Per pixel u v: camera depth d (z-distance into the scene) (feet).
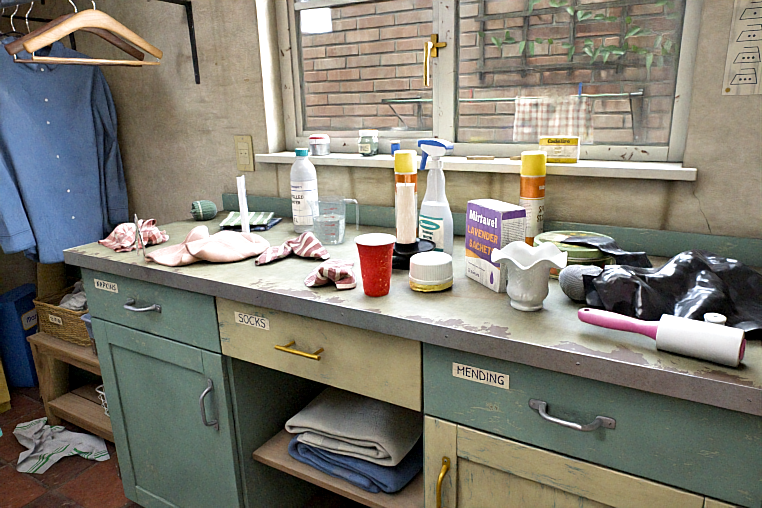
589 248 3.562
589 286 3.109
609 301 2.996
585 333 2.825
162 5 6.110
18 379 8.428
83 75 6.363
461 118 10.129
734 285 3.095
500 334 2.846
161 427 4.905
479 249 3.566
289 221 5.644
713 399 2.354
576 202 4.347
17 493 6.144
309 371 3.709
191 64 6.114
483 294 3.419
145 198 7.154
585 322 2.815
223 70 5.894
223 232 4.580
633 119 8.022
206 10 5.801
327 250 4.522
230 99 5.950
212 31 5.833
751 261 3.769
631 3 8.205
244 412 4.414
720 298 2.885
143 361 4.778
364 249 3.328
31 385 8.452
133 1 6.330
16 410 7.831
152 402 4.875
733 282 3.104
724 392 2.324
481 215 3.496
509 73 9.492
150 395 4.862
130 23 6.450
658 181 4.009
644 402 2.592
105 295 4.778
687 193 3.932
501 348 2.818
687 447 2.543
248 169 6.050
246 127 5.935
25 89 5.903
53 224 6.232
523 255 3.260
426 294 3.451
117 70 6.786
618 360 2.533
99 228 6.730
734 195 3.788
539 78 9.240
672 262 3.134
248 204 6.109
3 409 7.786
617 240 4.186
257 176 6.037
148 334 4.596
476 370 3.023
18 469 6.531
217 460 4.545
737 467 2.452
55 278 7.763
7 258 8.774
